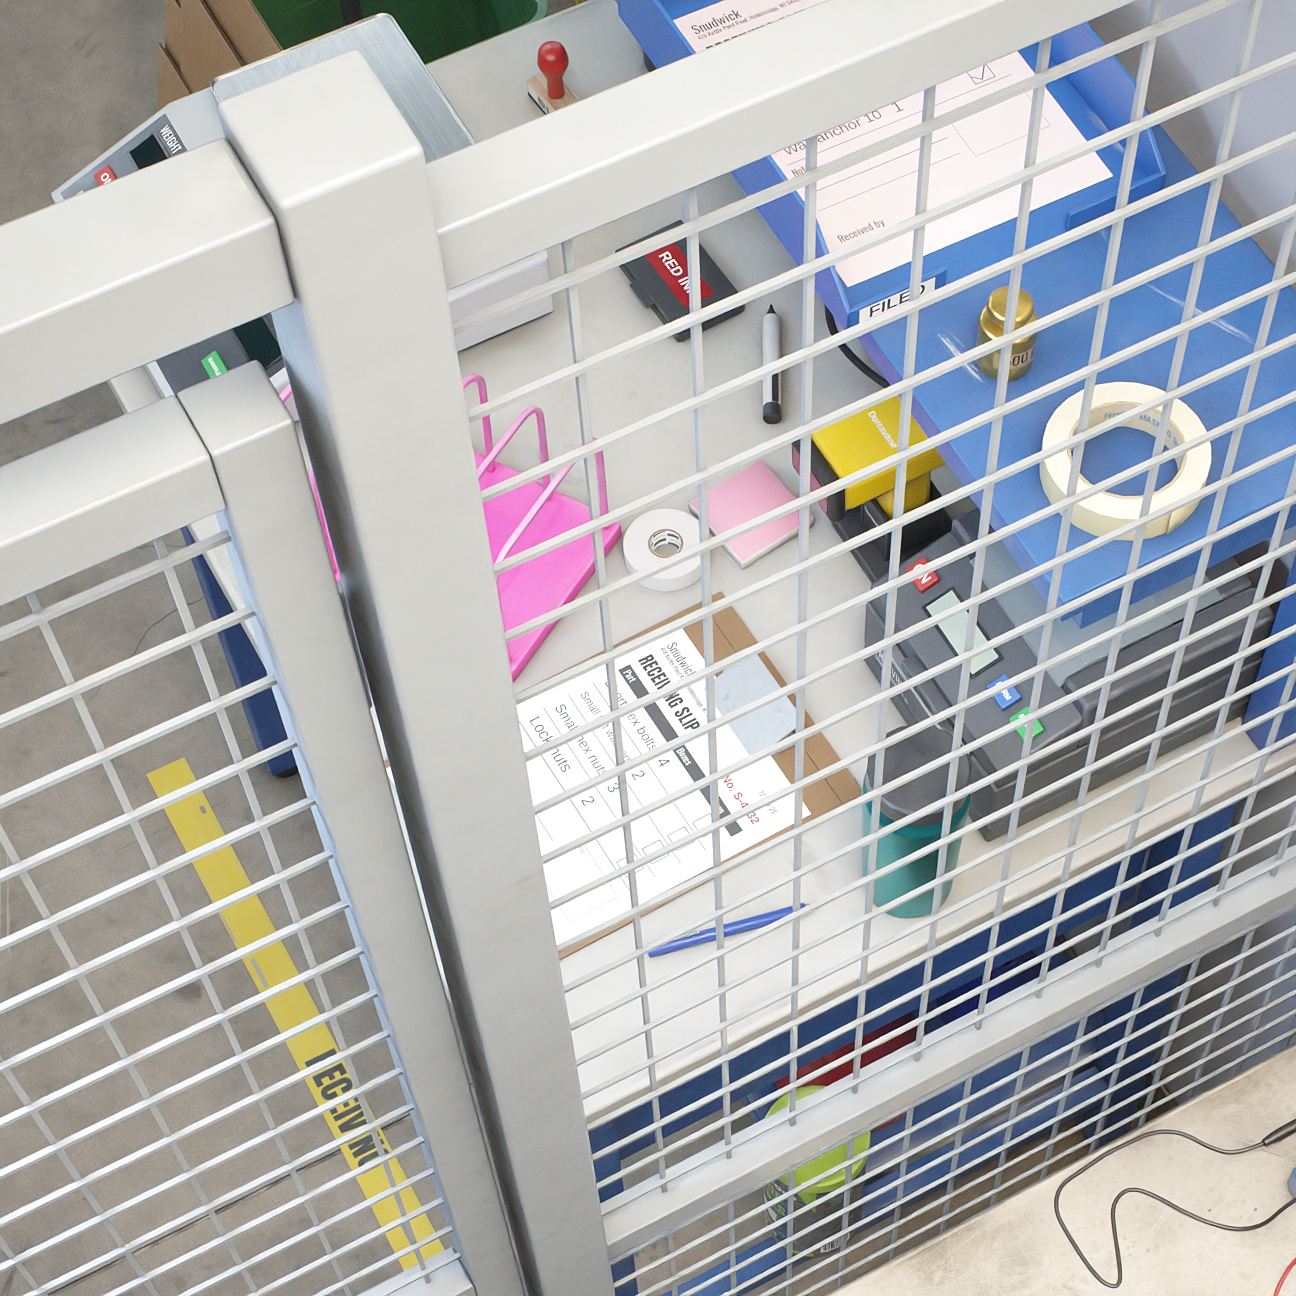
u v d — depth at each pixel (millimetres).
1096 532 1710
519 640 2123
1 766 3144
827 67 889
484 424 2145
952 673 1999
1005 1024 1820
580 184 871
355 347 865
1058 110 1870
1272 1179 1964
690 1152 2933
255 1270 2866
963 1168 2065
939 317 1792
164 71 3104
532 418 2245
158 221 805
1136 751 2060
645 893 2038
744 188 1836
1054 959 2834
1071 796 2068
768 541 2178
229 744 1078
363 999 1320
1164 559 1360
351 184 803
